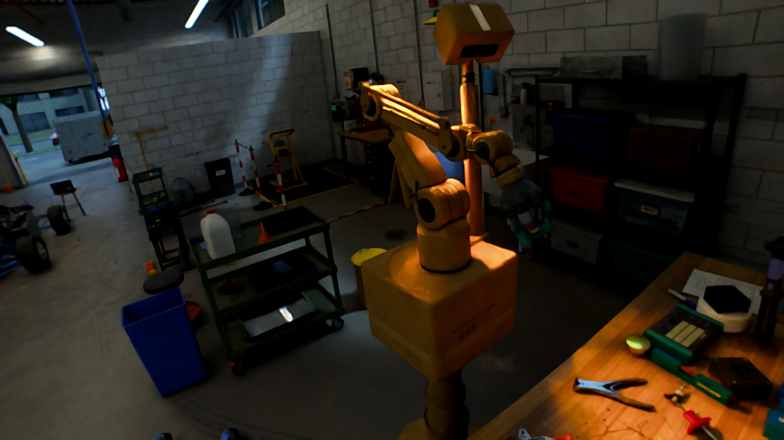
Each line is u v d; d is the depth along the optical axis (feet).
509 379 7.232
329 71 23.228
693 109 8.197
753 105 7.213
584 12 9.690
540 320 8.792
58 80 32.391
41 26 30.914
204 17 38.576
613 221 9.095
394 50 17.309
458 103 14.954
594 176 9.351
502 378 7.282
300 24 24.897
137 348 6.847
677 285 4.560
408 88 17.292
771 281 3.256
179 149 20.156
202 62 19.678
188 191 19.933
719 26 7.298
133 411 7.068
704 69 7.762
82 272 13.568
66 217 18.931
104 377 8.043
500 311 3.796
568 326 8.446
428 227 3.521
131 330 6.701
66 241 17.127
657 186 8.274
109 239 16.745
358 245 13.660
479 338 3.672
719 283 4.435
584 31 9.891
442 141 3.045
